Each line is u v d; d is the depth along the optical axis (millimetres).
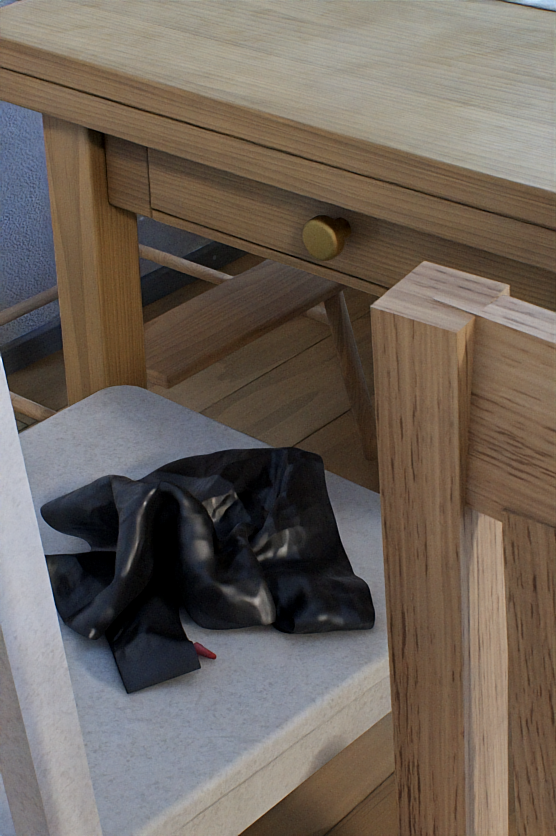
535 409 553
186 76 1270
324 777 1697
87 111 1326
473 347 561
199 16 1396
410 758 687
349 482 1326
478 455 579
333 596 1159
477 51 1311
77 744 920
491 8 1405
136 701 1100
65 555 1180
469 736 663
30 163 2341
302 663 1131
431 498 597
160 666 1108
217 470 1286
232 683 1114
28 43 1338
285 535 1229
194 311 1897
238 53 1315
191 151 1269
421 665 651
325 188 1197
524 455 564
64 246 1475
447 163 1117
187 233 2657
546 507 567
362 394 2145
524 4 1410
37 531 835
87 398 1447
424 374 566
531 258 1106
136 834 998
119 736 1071
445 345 553
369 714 1179
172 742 1065
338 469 2200
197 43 1337
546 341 538
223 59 1303
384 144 1147
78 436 1392
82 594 1177
